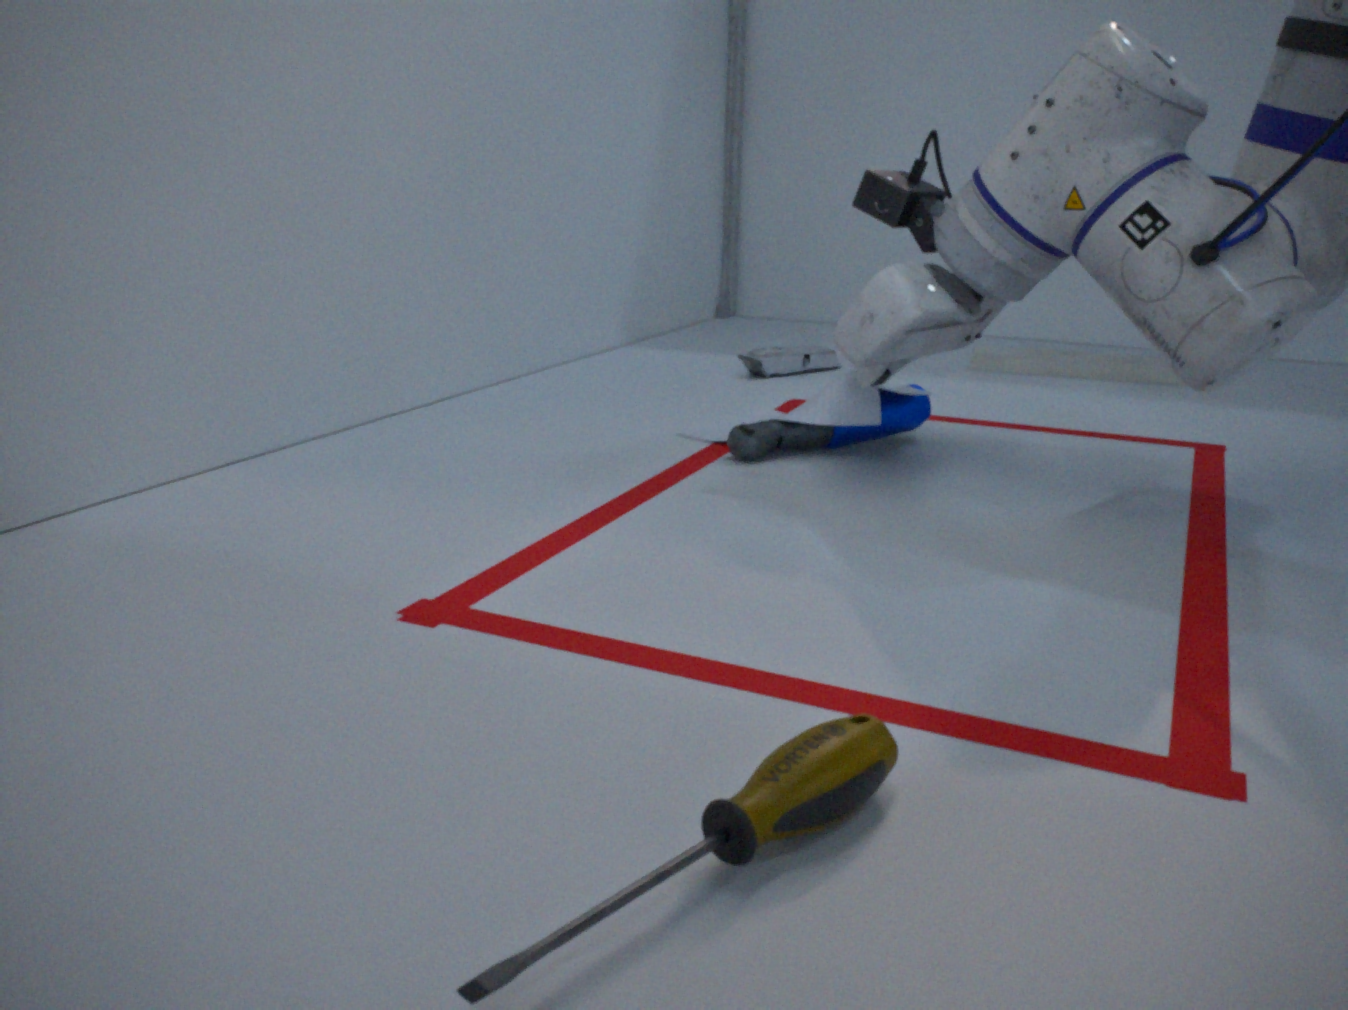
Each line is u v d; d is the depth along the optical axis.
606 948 0.384
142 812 0.455
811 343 1.640
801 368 1.400
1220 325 0.746
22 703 0.541
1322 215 0.833
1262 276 0.741
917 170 0.938
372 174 1.062
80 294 0.802
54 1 0.755
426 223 1.146
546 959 0.378
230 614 0.648
